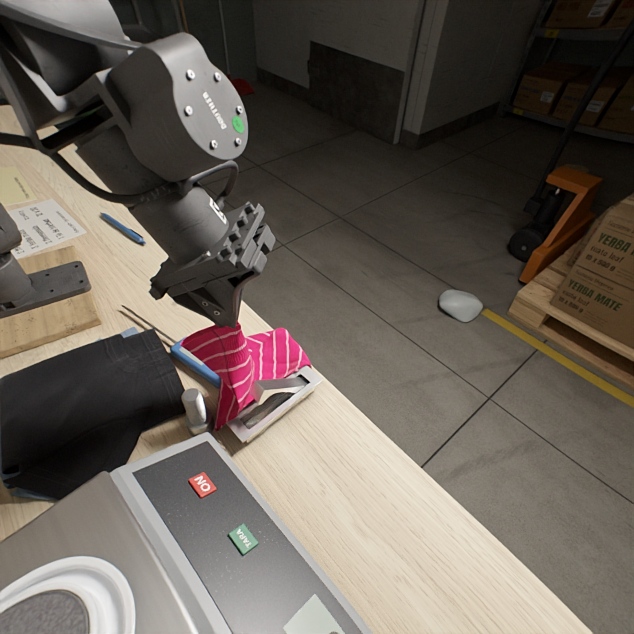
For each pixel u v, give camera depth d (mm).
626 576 1234
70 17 255
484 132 3361
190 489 361
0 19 236
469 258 2212
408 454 1439
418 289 2032
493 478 1390
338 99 3323
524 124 3488
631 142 3060
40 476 421
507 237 2355
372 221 2435
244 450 460
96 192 277
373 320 1878
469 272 2131
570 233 2028
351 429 481
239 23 3692
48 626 252
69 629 250
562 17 3090
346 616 318
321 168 2869
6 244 514
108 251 697
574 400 1612
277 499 425
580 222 2095
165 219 307
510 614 368
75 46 257
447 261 2190
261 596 308
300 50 3489
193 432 460
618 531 1304
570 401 1608
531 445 1476
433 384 1644
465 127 3376
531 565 1221
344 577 379
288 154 3002
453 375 1678
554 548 1255
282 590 317
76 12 257
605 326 1642
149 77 234
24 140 259
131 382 499
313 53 3298
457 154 3072
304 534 403
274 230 2346
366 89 3074
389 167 2904
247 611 297
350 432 479
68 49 254
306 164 2904
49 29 239
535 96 3358
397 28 2683
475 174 2864
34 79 245
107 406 474
